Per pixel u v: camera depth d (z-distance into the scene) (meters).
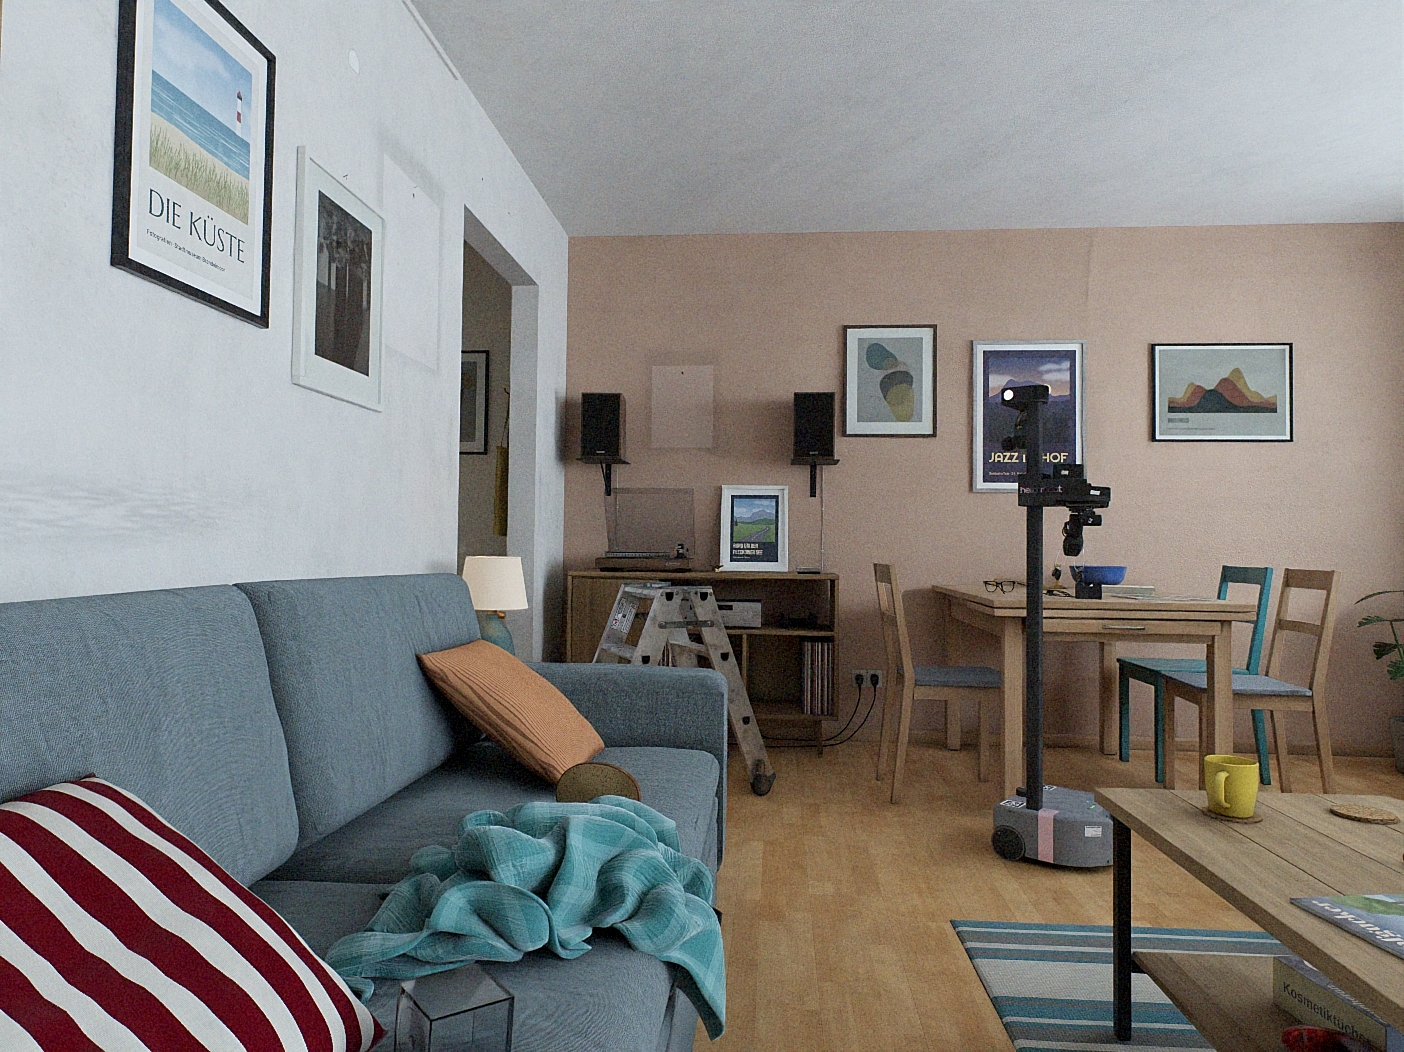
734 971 1.978
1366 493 4.178
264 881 1.314
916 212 4.157
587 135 3.413
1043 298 4.331
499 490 4.087
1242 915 2.315
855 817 3.115
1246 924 2.260
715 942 1.193
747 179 3.805
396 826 1.549
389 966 1.021
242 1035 0.708
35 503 1.289
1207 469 4.242
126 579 1.472
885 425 4.364
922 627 4.330
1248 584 4.210
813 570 4.054
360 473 2.296
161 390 1.551
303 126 2.006
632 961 1.075
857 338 4.388
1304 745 4.155
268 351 1.876
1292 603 4.190
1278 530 4.206
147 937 0.737
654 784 1.844
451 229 2.919
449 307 2.907
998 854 2.716
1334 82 2.964
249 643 1.282
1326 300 4.220
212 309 1.689
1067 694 4.263
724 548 4.351
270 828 1.229
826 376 4.407
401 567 2.553
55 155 1.319
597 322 4.513
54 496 1.323
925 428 4.347
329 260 2.102
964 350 4.355
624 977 1.034
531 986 1.001
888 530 4.359
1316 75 2.922
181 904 0.777
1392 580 4.156
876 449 4.376
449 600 2.073
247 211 1.781
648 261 4.501
